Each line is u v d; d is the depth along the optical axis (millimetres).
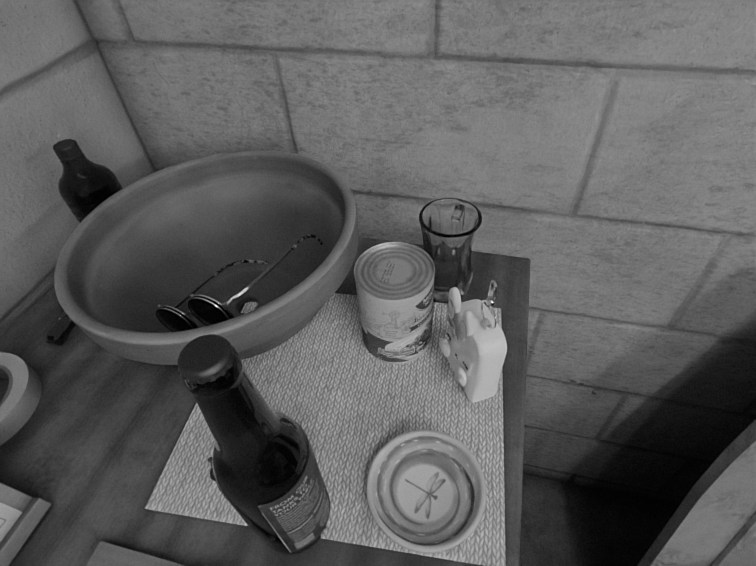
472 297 542
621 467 1111
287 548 335
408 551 357
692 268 660
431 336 498
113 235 492
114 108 667
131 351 363
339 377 469
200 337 215
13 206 545
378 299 409
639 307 736
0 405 439
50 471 417
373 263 439
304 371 476
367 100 594
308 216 542
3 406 438
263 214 567
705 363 791
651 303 724
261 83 612
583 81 517
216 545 369
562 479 1231
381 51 546
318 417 439
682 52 475
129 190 502
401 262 439
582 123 550
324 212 520
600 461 1114
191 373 202
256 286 552
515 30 497
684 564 799
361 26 531
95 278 453
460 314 399
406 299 407
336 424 433
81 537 377
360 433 426
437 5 499
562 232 669
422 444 402
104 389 475
